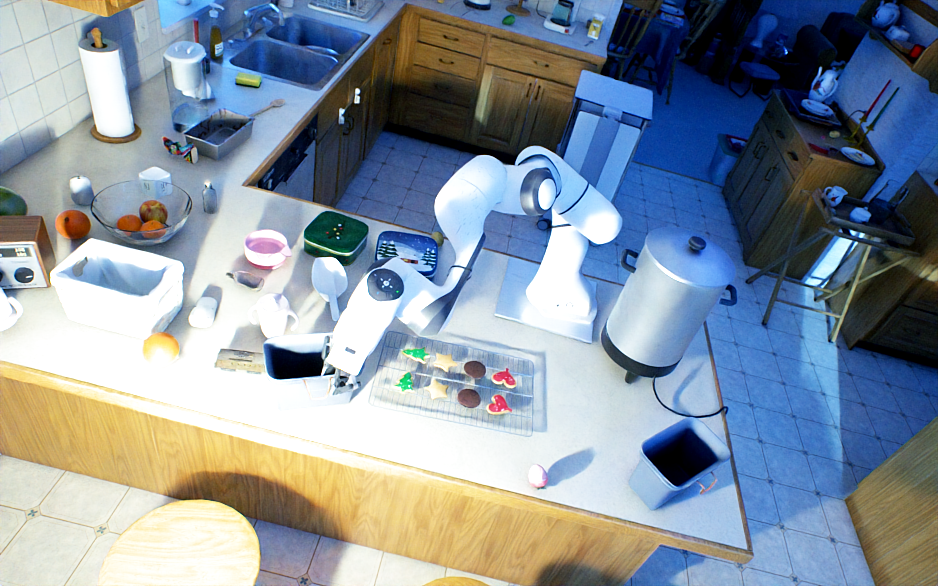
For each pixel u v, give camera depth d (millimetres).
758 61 7516
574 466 1453
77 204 1753
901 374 3559
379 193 3779
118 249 1461
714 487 1494
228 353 1417
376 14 3448
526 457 1443
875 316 3471
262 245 1756
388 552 2136
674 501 1439
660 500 1365
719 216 4515
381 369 1546
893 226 3332
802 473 2827
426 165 4148
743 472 2757
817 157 3529
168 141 1993
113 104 1946
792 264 4025
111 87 1911
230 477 1966
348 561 2090
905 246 3378
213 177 1988
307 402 1390
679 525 1393
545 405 1574
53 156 1891
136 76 2288
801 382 3311
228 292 1627
